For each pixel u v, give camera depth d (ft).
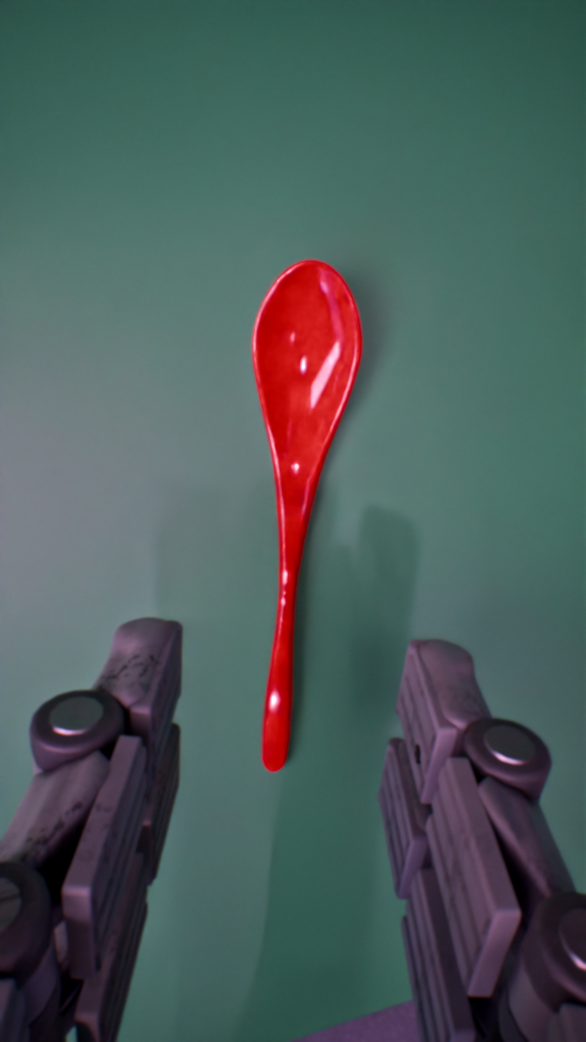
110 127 0.739
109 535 0.780
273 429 0.748
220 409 0.768
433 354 0.764
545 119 0.741
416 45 0.733
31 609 0.788
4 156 0.741
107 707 0.364
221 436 0.771
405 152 0.744
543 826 0.342
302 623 0.791
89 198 0.746
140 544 0.781
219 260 0.753
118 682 0.387
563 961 0.261
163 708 0.410
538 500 0.780
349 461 0.774
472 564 0.786
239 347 0.762
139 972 0.830
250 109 0.738
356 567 0.786
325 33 0.732
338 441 0.772
